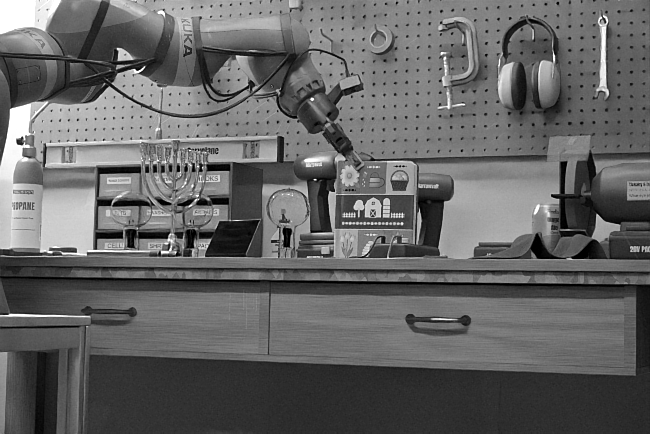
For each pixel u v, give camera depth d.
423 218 2.592
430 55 2.730
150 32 2.427
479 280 2.051
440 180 2.585
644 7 2.564
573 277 1.994
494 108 2.667
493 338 2.069
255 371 2.856
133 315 2.323
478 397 2.658
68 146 2.908
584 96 2.597
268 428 2.833
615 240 2.010
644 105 2.549
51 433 3.048
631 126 2.556
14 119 3.160
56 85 2.291
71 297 2.381
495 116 2.665
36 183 2.962
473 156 2.676
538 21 2.594
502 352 2.062
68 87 2.316
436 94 2.718
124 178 2.818
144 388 2.961
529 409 2.615
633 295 1.985
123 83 3.017
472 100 2.687
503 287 2.070
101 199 2.835
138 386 2.967
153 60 2.431
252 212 2.806
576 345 2.017
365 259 2.116
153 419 2.945
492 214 2.678
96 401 3.007
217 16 2.935
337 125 2.515
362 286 2.162
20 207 2.946
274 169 2.878
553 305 2.036
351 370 2.770
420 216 2.738
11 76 2.186
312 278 2.161
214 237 2.341
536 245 2.257
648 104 2.546
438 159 2.733
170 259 2.256
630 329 1.982
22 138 2.999
